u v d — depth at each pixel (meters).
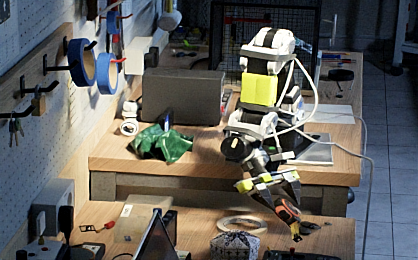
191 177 2.644
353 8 6.730
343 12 6.747
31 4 2.059
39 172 2.224
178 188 2.687
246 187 2.457
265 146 2.692
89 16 2.428
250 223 2.563
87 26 2.525
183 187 2.657
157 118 2.881
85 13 2.402
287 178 2.531
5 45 1.913
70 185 2.285
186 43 3.679
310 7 3.052
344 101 3.123
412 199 4.501
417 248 4.051
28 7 2.042
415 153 5.027
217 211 2.625
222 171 2.622
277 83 2.594
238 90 3.170
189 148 2.655
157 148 2.650
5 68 1.935
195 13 6.857
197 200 2.694
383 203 4.452
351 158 2.681
